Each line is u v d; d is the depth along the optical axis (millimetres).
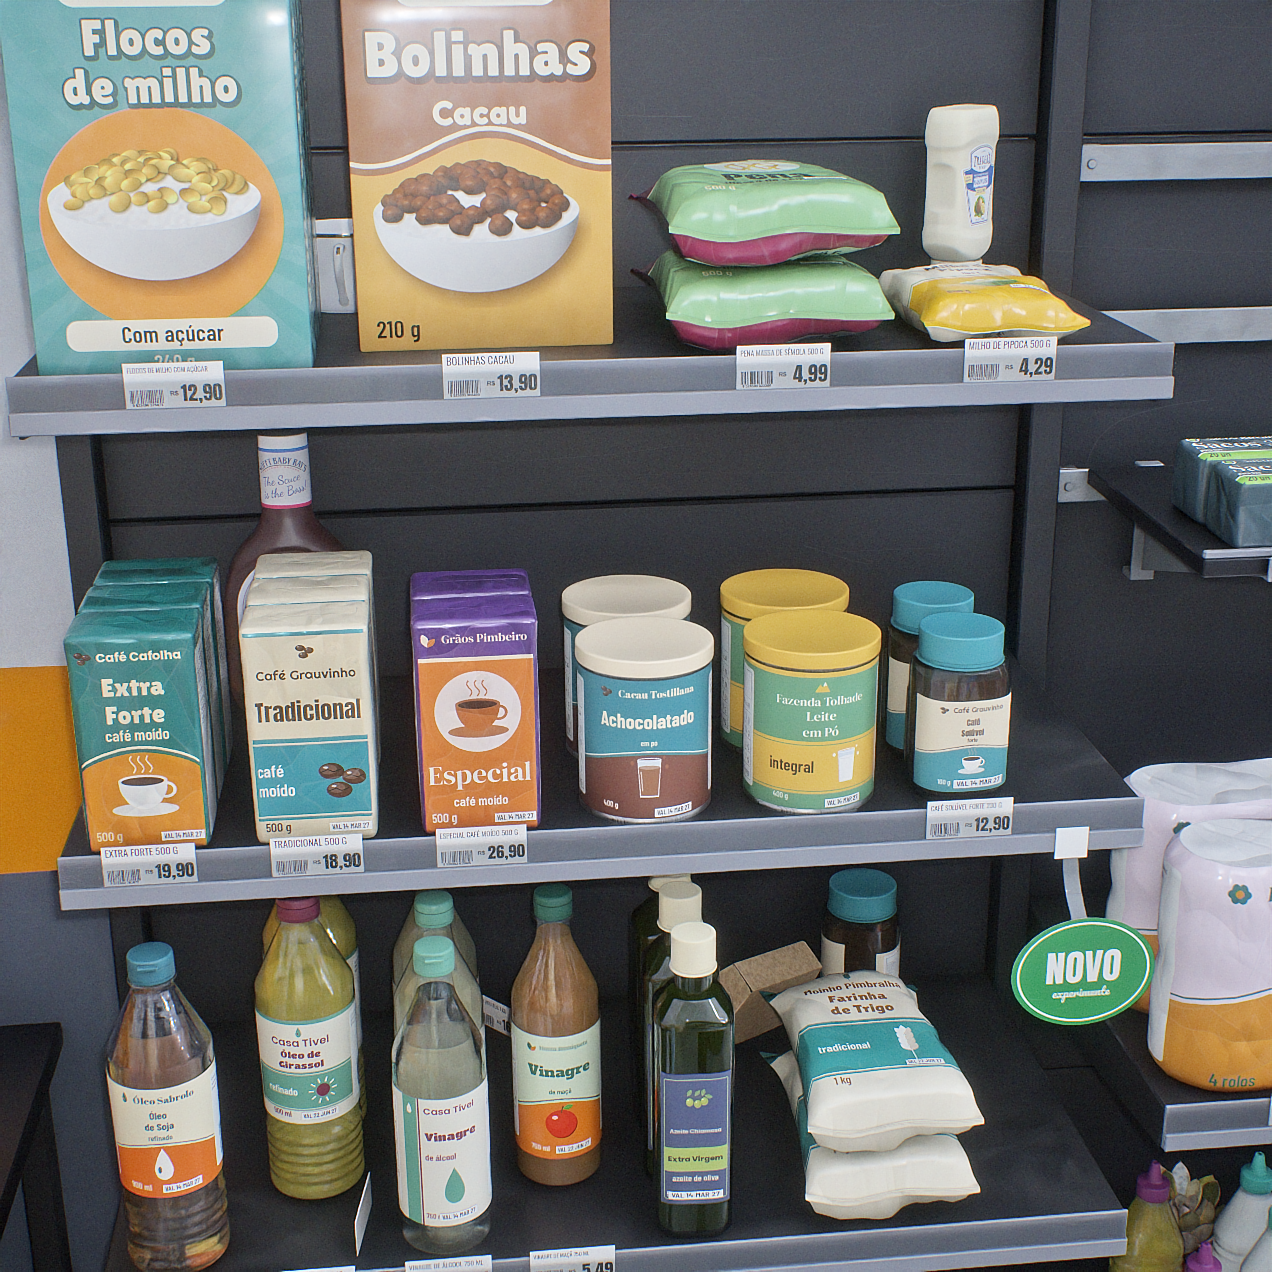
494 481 1641
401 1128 1423
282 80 1207
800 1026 1544
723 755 1511
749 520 1680
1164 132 1608
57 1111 1841
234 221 1233
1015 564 1714
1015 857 1794
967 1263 1490
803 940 1828
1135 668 1772
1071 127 1570
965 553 1714
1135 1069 1557
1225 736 1806
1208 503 1484
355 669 1324
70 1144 1854
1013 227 1619
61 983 1796
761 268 1316
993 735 1399
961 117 1498
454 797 1366
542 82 1286
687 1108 1427
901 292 1388
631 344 1351
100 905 1347
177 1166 1395
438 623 1321
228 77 1203
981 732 1395
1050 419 1653
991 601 1732
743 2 1532
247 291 1249
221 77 1203
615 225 1580
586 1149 1525
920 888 1823
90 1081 1834
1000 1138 1596
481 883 1376
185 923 1747
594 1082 1514
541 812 1411
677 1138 1436
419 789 1377
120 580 1417
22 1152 1603
